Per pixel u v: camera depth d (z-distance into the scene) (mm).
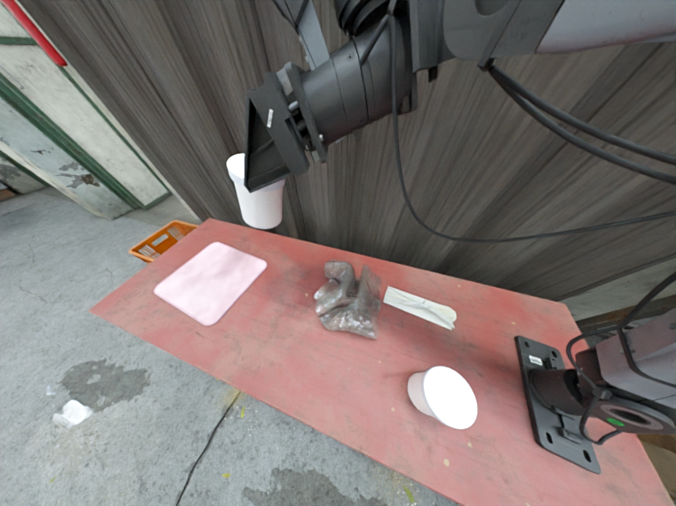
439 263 643
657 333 163
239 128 543
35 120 1381
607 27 80
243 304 422
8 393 921
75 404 884
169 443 785
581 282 528
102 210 1830
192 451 767
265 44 376
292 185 648
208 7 322
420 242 654
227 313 408
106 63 468
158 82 507
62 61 483
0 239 1753
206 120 518
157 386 924
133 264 1490
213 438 792
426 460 253
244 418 833
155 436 801
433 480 241
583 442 254
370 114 163
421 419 282
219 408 860
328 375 324
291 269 488
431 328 374
